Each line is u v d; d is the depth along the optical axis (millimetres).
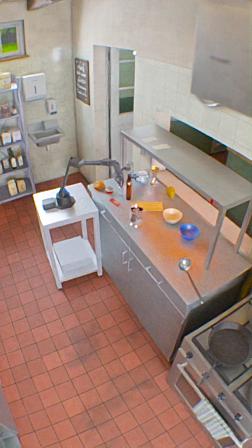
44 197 2517
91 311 2580
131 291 2345
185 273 1691
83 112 3633
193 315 1693
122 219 2077
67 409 1848
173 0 1537
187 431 1716
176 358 1639
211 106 1609
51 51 3184
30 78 3162
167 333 1945
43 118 3713
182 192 2363
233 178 1598
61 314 2539
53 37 3077
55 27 3001
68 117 3900
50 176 4325
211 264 1747
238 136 1561
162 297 1839
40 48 3089
